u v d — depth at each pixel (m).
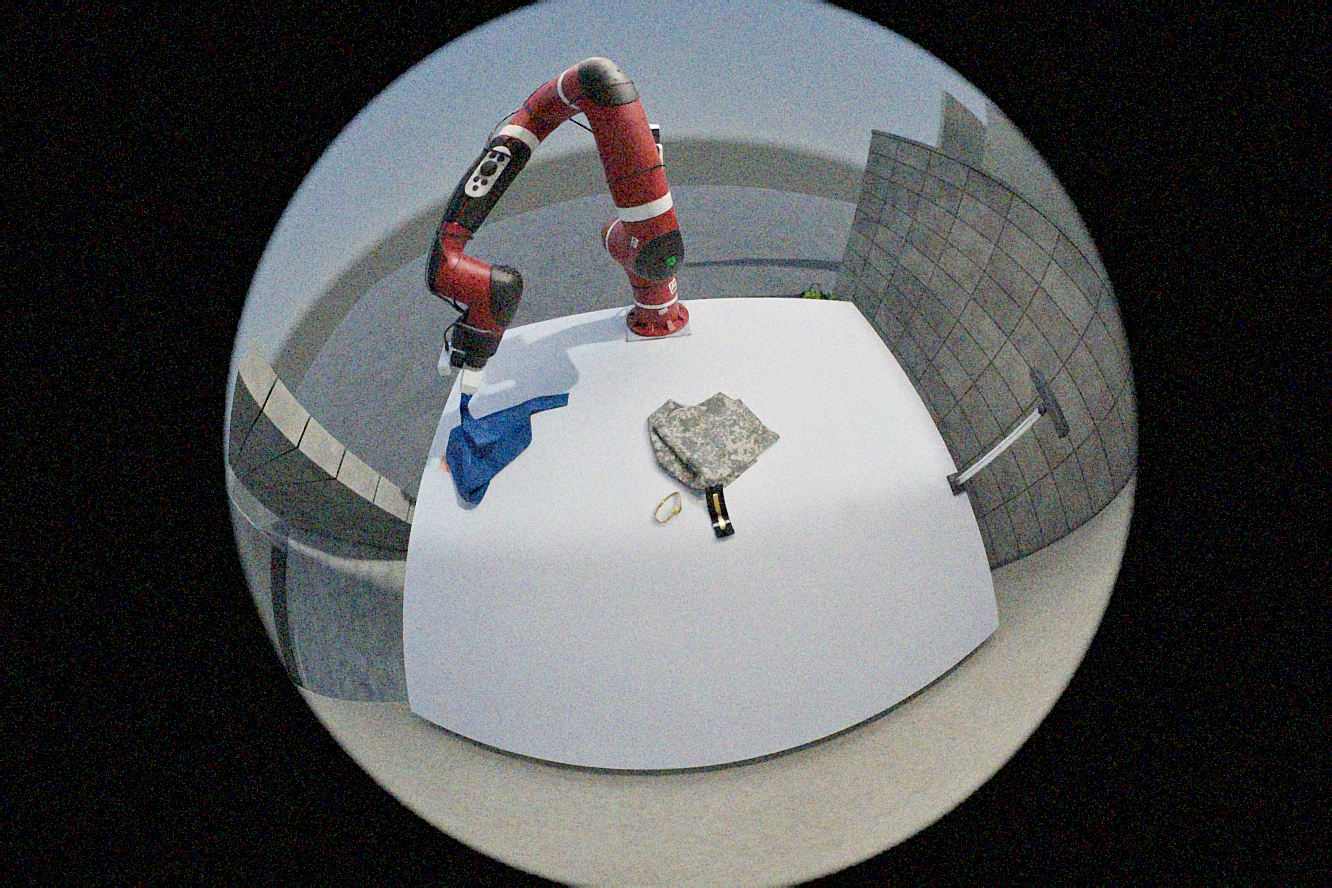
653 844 0.114
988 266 0.835
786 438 0.693
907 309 1.671
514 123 0.253
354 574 1.140
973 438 1.252
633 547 0.566
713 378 0.798
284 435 0.276
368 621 0.980
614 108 0.247
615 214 4.354
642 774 0.335
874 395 0.765
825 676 0.405
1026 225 0.421
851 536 0.557
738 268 2.914
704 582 0.527
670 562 0.549
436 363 2.305
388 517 0.796
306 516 0.823
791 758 0.325
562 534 0.579
